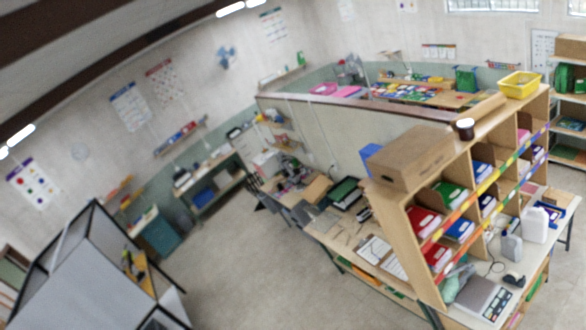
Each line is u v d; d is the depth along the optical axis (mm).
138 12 733
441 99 4208
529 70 3832
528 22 3324
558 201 2625
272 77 4255
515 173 2167
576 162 4104
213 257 3256
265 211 3854
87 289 1049
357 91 2490
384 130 2051
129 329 1455
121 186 2365
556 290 2933
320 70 5235
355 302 2844
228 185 4039
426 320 2467
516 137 1933
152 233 2903
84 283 1021
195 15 1599
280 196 2866
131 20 761
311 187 2714
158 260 3227
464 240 1864
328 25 4644
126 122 2214
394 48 4490
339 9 4254
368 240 2380
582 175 4121
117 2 351
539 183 2800
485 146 1785
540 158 2429
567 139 4372
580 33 3162
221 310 2704
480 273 2163
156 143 2822
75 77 791
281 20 3938
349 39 4722
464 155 1556
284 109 2585
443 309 1916
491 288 1976
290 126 2731
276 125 2578
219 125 3806
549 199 2579
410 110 1837
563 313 2770
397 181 1229
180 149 3271
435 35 4003
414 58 4487
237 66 3642
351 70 4789
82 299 1007
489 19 3495
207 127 3604
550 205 2532
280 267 3138
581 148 4369
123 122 2166
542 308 2808
